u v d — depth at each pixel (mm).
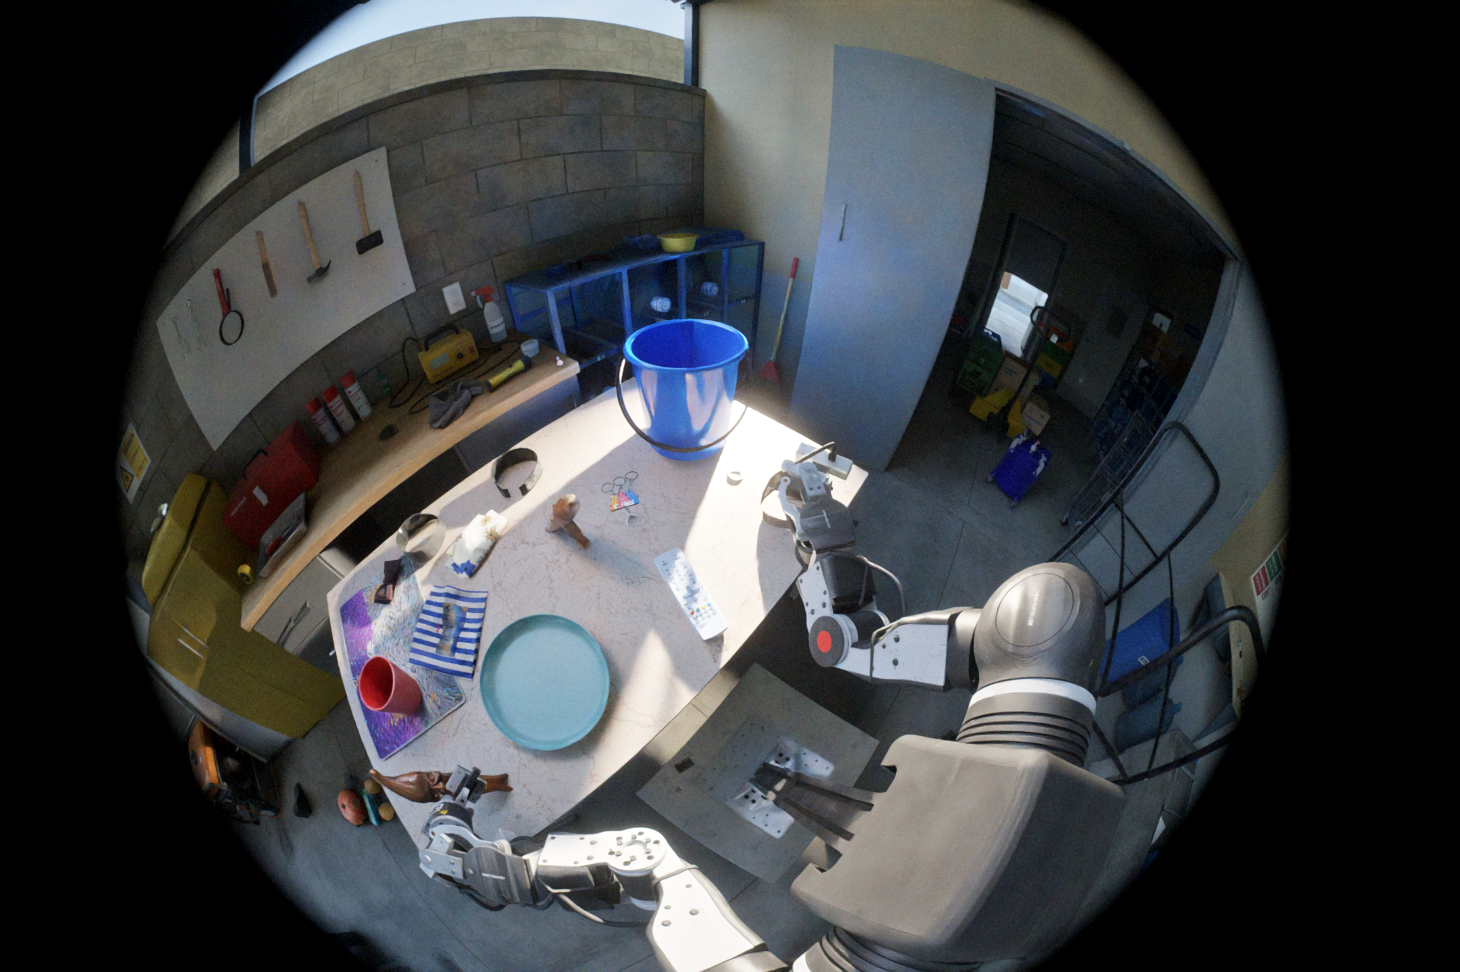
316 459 688
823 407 1785
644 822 765
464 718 407
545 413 1032
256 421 463
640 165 1202
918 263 1050
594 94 779
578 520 711
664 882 135
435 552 623
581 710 447
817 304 1415
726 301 1617
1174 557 448
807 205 1276
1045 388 3066
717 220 1649
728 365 643
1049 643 112
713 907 106
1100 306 1862
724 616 576
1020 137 1014
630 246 1321
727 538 687
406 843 438
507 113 628
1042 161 1160
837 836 164
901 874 63
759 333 1983
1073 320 2386
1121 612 768
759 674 757
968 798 74
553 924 379
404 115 346
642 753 950
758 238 1573
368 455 727
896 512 1682
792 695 716
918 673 218
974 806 67
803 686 1121
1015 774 61
